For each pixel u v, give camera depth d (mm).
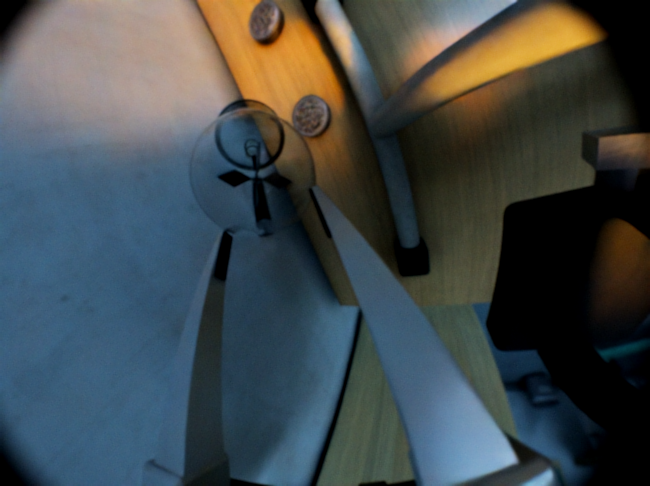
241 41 164
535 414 645
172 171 133
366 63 117
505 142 111
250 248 202
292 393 204
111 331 77
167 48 123
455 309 357
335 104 172
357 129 178
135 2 78
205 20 169
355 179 211
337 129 188
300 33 138
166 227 124
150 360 92
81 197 73
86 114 71
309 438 205
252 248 205
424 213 191
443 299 236
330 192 238
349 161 203
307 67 159
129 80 95
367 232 243
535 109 81
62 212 62
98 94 75
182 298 125
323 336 307
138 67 100
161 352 100
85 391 53
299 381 223
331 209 63
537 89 71
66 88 55
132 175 103
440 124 135
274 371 189
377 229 233
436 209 181
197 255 145
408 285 255
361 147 187
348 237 51
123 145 97
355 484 153
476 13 64
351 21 114
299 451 180
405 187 161
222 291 72
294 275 268
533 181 110
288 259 263
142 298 99
